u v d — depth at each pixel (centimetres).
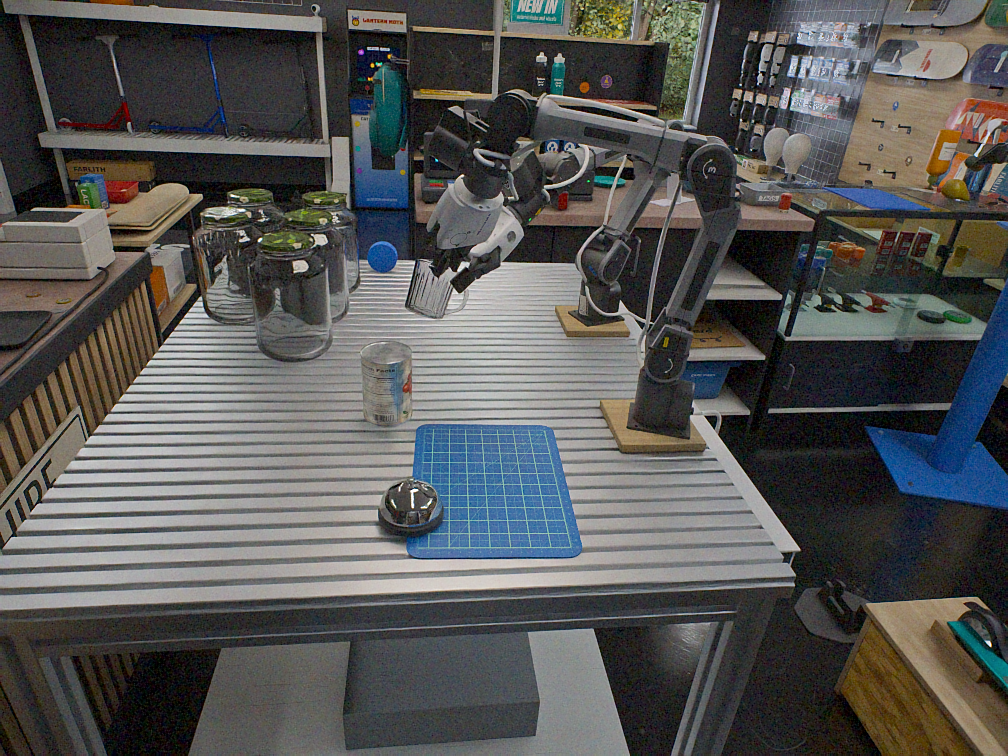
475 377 120.2
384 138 360.2
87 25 512.1
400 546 80.7
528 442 102.0
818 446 270.2
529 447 100.8
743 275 256.3
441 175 228.2
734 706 92.7
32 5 474.0
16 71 507.4
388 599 74.4
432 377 119.3
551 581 77.0
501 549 80.9
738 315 278.1
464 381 118.8
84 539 78.7
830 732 158.0
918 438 277.9
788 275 241.2
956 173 360.8
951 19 361.6
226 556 77.6
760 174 534.5
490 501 88.9
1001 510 239.1
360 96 516.0
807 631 184.8
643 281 232.8
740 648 88.4
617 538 84.2
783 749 153.5
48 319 120.9
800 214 234.3
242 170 577.2
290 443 99.2
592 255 136.3
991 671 131.7
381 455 97.2
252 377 115.5
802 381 266.8
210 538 80.0
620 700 162.4
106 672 138.5
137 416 102.6
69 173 537.0
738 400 276.4
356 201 557.5
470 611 76.2
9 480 106.9
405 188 557.4
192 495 87.0
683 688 166.3
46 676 75.4
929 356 271.1
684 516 88.8
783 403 271.0
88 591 72.9
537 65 358.9
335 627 77.4
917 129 395.5
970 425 245.6
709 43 581.1
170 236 462.5
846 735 157.5
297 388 113.0
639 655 174.4
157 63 530.2
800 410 273.4
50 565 74.8
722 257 91.3
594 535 84.4
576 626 81.0
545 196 121.0
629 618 81.4
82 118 542.3
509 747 125.8
